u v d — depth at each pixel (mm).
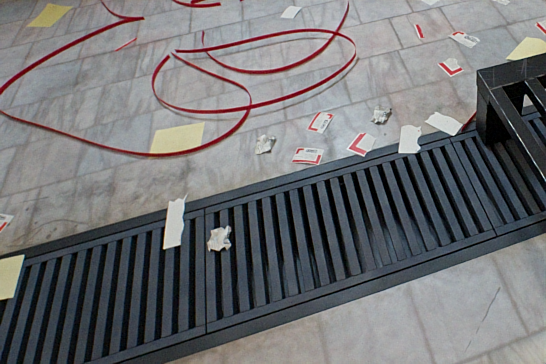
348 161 918
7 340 675
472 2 1312
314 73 1105
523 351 667
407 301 722
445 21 1248
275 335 684
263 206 846
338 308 714
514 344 674
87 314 702
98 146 951
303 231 810
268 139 952
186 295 727
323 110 1018
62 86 1088
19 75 1113
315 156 925
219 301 735
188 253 779
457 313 708
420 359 661
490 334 685
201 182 884
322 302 721
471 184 885
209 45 1191
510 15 1265
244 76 1102
